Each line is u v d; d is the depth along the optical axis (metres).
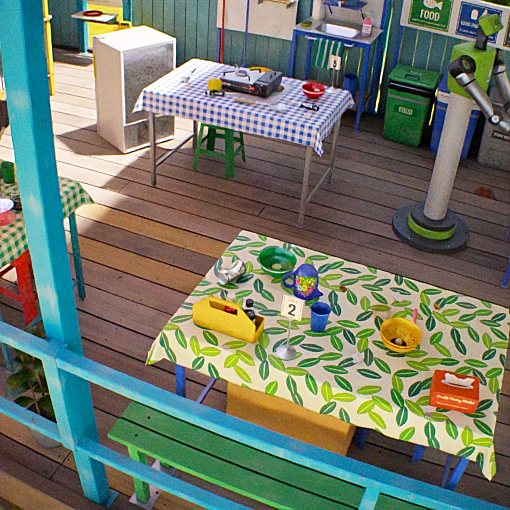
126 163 4.757
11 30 1.310
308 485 2.121
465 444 2.008
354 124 5.603
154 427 2.281
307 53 5.748
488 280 3.873
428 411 2.041
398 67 5.261
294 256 2.582
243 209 4.336
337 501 2.078
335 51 5.068
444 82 5.066
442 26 5.119
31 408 2.639
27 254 3.088
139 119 4.779
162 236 4.022
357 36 5.113
